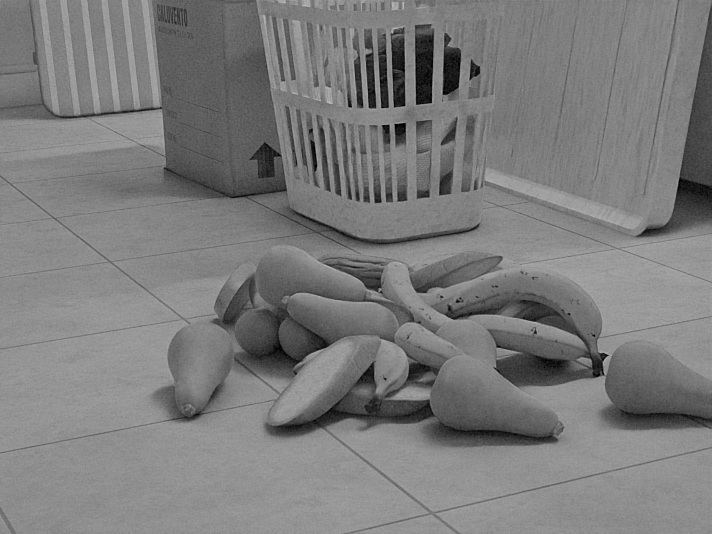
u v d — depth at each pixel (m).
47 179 2.521
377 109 1.935
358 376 1.374
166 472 1.259
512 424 1.298
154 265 1.936
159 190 2.402
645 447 1.279
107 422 1.379
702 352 1.522
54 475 1.260
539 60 2.330
